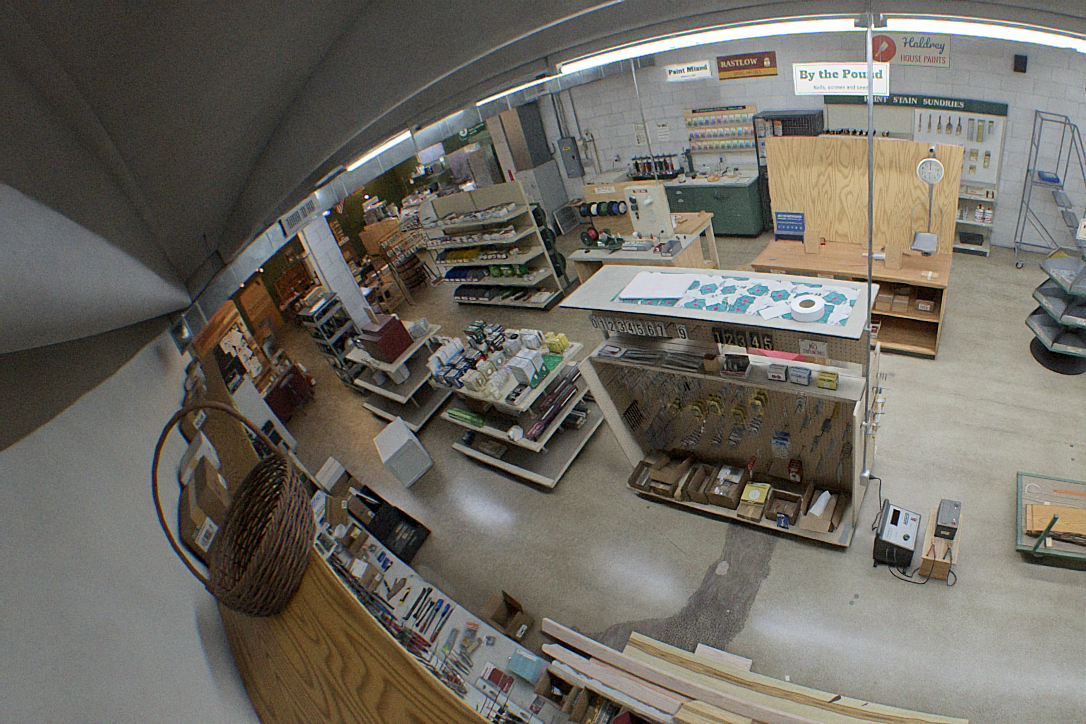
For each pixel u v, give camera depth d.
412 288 7.117
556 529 3.284
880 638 2.657
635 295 2.369
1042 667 2.417
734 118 5.829
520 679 2.214
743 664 2.544
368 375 4.225
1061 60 4.077
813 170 3.920
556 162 7.039
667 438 3.507
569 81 4.150
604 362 2.753
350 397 4.775
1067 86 4.283
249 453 0.733
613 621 2.771
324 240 3.775
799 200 4.186
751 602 2.866
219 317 3.210
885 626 2.709
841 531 3.076
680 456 3.576
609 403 3.058
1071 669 2.378
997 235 6.063
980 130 4.935
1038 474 3.200
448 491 3.563
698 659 2.532
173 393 0.796
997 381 4.189
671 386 3.008
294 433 4.338
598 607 2.840
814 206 4.192
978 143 5.183
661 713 2.265
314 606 0.458
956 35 4.279
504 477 3.666
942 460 3.591
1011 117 4.822
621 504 3.440
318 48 0.398
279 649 0.378
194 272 1.652
